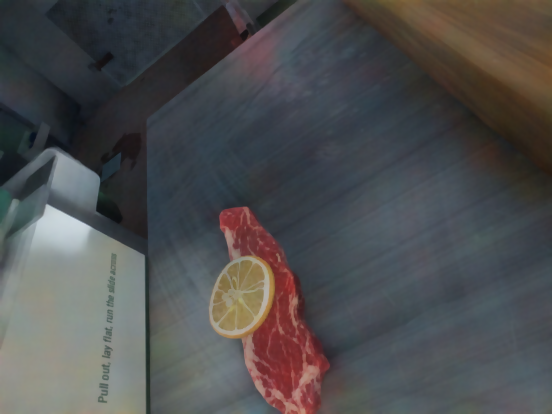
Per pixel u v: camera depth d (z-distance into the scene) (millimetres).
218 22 2962
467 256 160
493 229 160
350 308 177
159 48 3228
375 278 178
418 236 177
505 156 174
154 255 286
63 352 191
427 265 168
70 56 3130
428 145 201
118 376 213
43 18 2886
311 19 343
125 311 246
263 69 343
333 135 246
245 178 274
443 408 137
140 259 291
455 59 175
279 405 162
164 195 324
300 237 217
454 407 135
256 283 200
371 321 168
